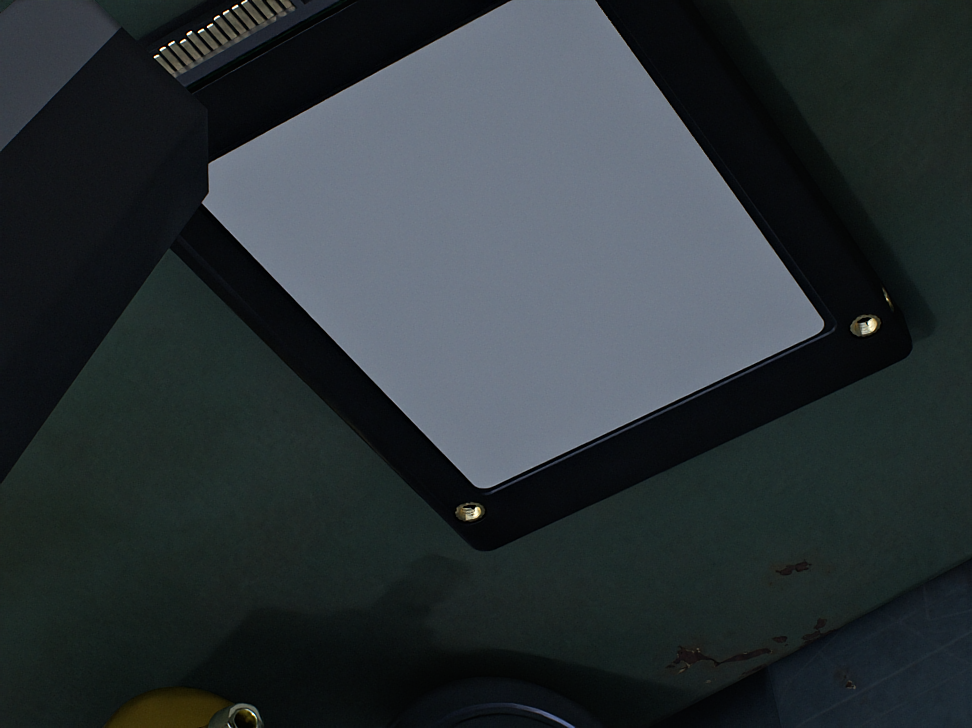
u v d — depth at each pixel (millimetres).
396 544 333
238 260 281
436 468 312
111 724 315
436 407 304
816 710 359
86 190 67
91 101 70
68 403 304
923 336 313
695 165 278
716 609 352
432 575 339
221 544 328
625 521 335
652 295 293
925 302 308
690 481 330
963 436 329
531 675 359
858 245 299
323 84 262
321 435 314
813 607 355
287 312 288
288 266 283
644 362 302
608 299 293
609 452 314
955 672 346
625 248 287
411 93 265
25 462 311
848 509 338
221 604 338
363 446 317
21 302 61
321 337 292
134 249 69
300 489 322
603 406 307
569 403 306
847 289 296
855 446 328
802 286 295
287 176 272
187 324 296
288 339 292
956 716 342
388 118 267
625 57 265
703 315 297
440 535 332
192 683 352
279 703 358
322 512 326
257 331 290
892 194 293
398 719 337
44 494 317
